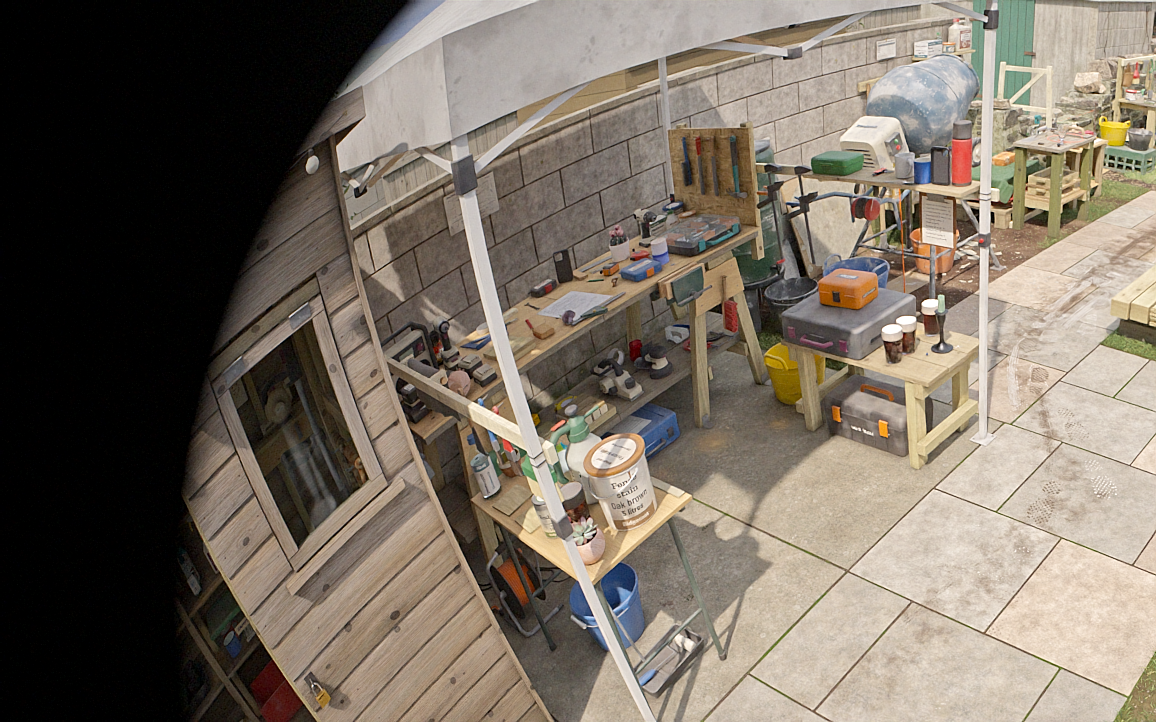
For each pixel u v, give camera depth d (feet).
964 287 15.758
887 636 9.202
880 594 9.650
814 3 5.239
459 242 8.617
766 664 8.801
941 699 8.638
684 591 9.494
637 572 9.678
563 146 9.531
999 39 24.328
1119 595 9.856
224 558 3.204
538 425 10.264
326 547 4.202
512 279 9.948
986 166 8.913
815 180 15.327
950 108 12.853
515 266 9.876
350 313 3.756
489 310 4.134
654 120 10.937
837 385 12.236
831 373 13.171
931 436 11.147
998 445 11.848
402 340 7.374
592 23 3.596
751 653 8.891
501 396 8.153
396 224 7.336
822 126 14.781
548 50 3.419
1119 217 19.407
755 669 8.740
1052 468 11.532
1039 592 9.818
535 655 8.585
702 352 11.303
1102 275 16.513
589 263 10.407
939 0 6.532
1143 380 13.406
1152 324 13.610
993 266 16.537
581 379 12.281
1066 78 24.545
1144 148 22.087
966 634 9.293
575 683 8.361
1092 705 8.695
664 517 6.885
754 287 13.686
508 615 8.862
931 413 11.696
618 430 11.137
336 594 4.453
